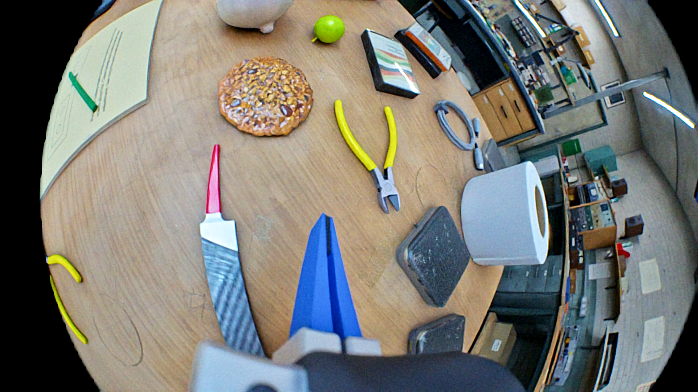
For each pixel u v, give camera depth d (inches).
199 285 3.96
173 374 2.33
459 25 64.29
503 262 9.78
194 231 4.21
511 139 59.40
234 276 4.45
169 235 3.69
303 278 3.46
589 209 63.39
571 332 39.49
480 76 74.02
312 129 6.97
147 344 2.15
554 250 76.47
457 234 9.41
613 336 20.13
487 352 47.67
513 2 41.08
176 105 4.09
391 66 9.47
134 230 2.92
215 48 4.94
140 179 3.23
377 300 7.13
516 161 125.92
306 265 3.72
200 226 4.17
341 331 2.40
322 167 6.94
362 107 8.52
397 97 10.05
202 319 3.72
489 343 50.41
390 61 9.54
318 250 3.56
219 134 5.02
